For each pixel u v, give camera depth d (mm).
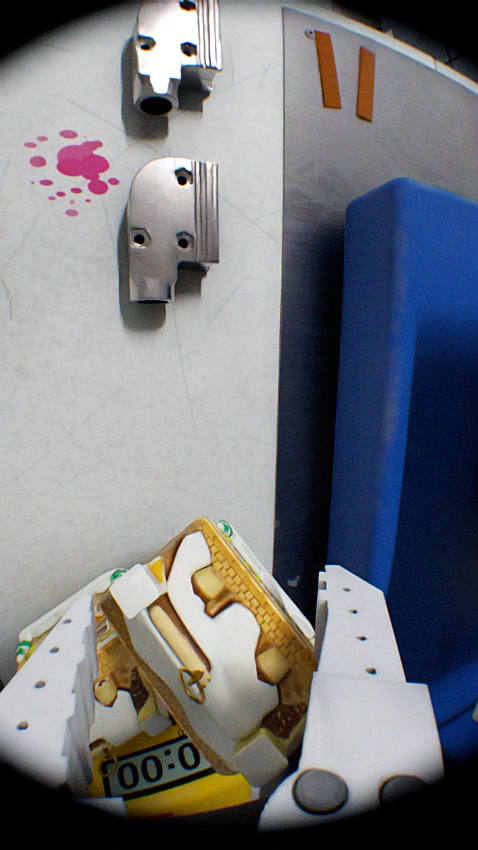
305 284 181
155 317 159
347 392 173
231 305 170
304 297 181
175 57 127
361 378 164
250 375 179
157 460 169
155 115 141
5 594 154
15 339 140
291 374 186
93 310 149
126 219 148
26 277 138
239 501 188
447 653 199
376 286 151
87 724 68
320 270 182
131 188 131
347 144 176
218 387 174
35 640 153
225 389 176
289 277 177
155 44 124
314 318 185
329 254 183
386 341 148
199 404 172
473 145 208
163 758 146
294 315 181
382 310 149
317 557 212
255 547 197
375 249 150
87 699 69
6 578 153
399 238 139
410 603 175
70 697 58
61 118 131
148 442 166
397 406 150
